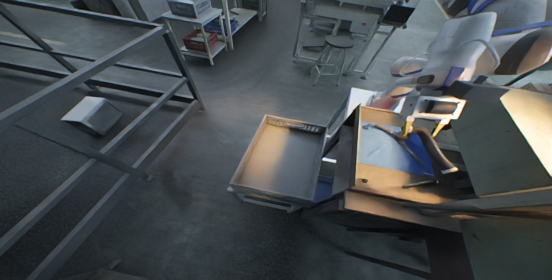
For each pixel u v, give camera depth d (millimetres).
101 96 2140
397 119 910
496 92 321
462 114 729
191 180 1635
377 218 808
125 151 1747
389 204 674
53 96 820
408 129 455
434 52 390
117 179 1582
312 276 1297
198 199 1542
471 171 617
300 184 1023
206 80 2484
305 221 1514
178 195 1547
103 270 1078
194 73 2551
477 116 665
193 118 2065
